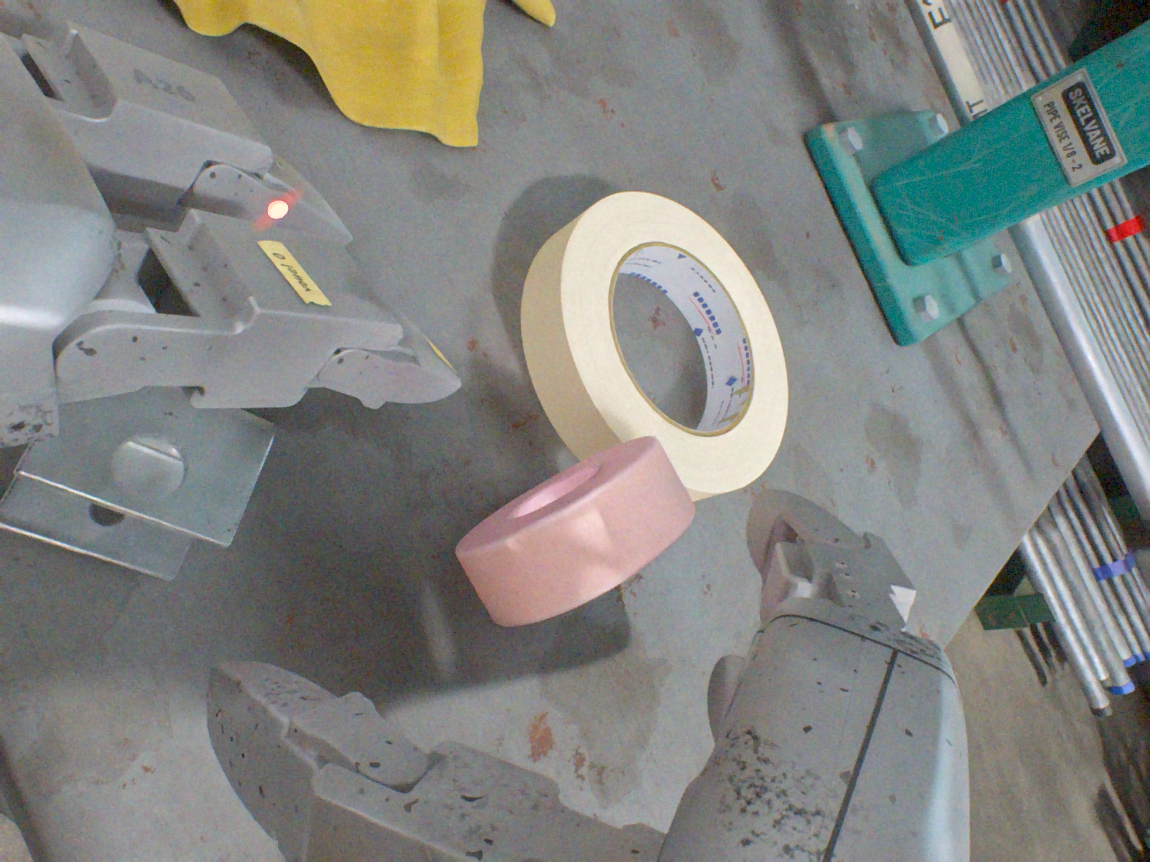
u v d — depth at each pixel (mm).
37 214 109
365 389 170
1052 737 2292
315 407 236
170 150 166
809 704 122
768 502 230
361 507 236
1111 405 491
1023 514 517
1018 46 2124
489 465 268
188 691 195
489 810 126
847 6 575
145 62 169
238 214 188
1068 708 2403
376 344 160
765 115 456
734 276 346
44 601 182
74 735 179
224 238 141
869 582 172
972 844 1903
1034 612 2116
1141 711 2721
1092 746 2427
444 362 199
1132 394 1933
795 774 112
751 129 441
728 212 404
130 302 119
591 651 273
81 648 184
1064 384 631
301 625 216
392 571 236
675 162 387
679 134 396
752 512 238
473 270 288
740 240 403
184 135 165
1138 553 2657
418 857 119
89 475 153
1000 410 542
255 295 134
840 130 474
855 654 135
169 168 168
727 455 309
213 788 192
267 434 177
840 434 410
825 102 509
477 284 288
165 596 197
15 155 113
